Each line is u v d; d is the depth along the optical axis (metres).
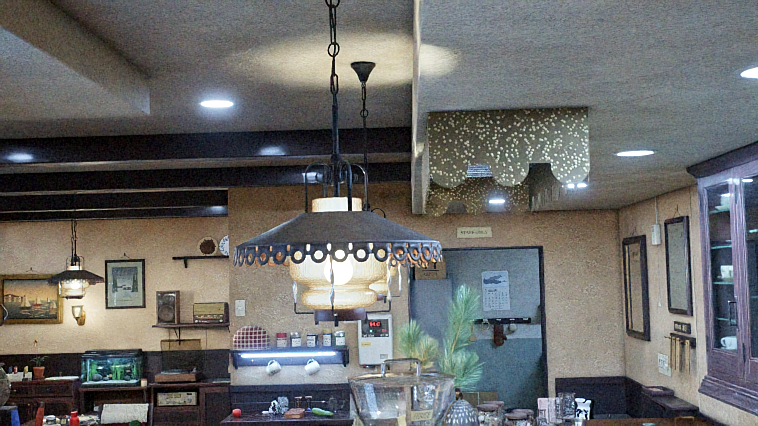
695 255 5.058
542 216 6.880
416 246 1.775
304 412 6.558
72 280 6.908
